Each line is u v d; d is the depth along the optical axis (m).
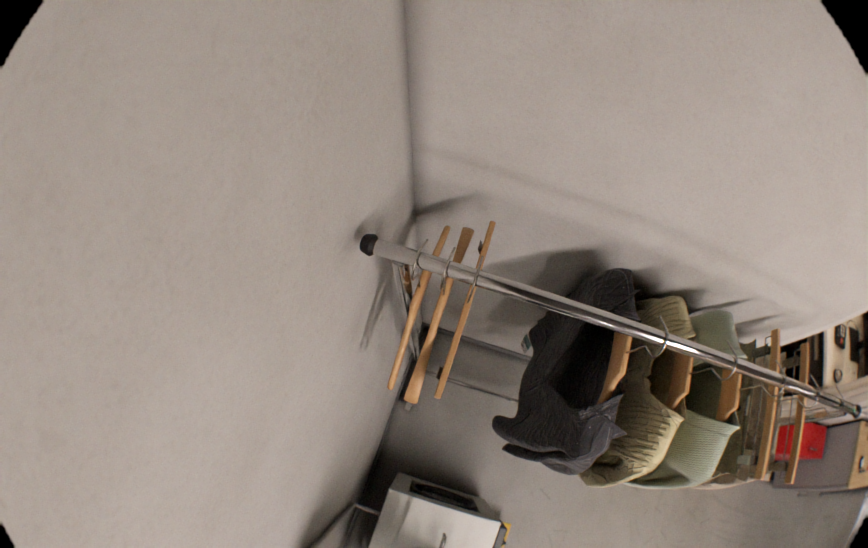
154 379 0.231
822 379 1.355
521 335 1.712
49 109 0.096
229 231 0.278
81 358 0.160
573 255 0.914
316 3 0.262
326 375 0.657
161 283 0.218
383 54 0.437
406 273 0.610
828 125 0.291
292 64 0.273
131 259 0.186
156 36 0.140
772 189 0.460
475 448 1.952
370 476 1.856
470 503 1.614
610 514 1.817
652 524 1.783
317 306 0.521
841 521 1.511
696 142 0.466
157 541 0.249
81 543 0.149
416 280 1.380
